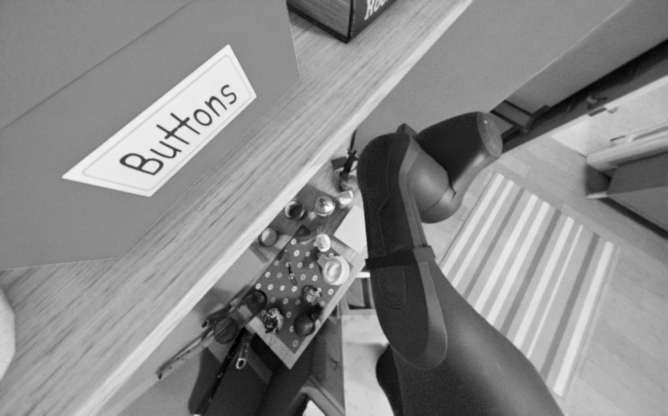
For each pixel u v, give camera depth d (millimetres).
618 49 761
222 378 954
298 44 142
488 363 102
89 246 80
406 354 115
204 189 107
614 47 763
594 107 856
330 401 712
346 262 659
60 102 51
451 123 227
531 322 1373
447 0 157
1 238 57
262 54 94
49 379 81
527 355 1312
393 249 145
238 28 78
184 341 899
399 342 120
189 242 98
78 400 79
